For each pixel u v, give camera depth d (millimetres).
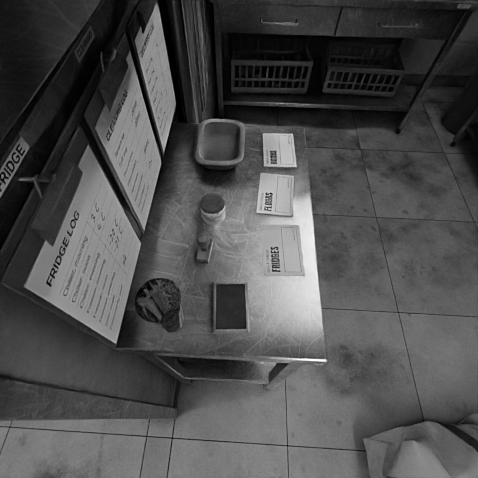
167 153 893
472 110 2090
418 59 2417
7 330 333
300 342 614
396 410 1332
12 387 335
